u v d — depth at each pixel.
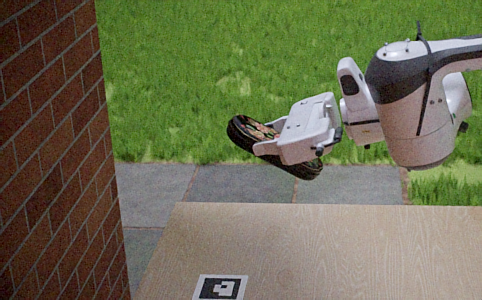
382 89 1.038
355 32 5.653
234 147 3.788
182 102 4.354
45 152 1.808
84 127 2.073
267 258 1.547
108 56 5.181
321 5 6.377
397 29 5.625
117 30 5.784
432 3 6.499
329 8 6.235
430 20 5.873
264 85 4.647
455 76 1.145
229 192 3.406
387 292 1.437
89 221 2.120
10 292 1.628
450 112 1.104
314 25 5.884
